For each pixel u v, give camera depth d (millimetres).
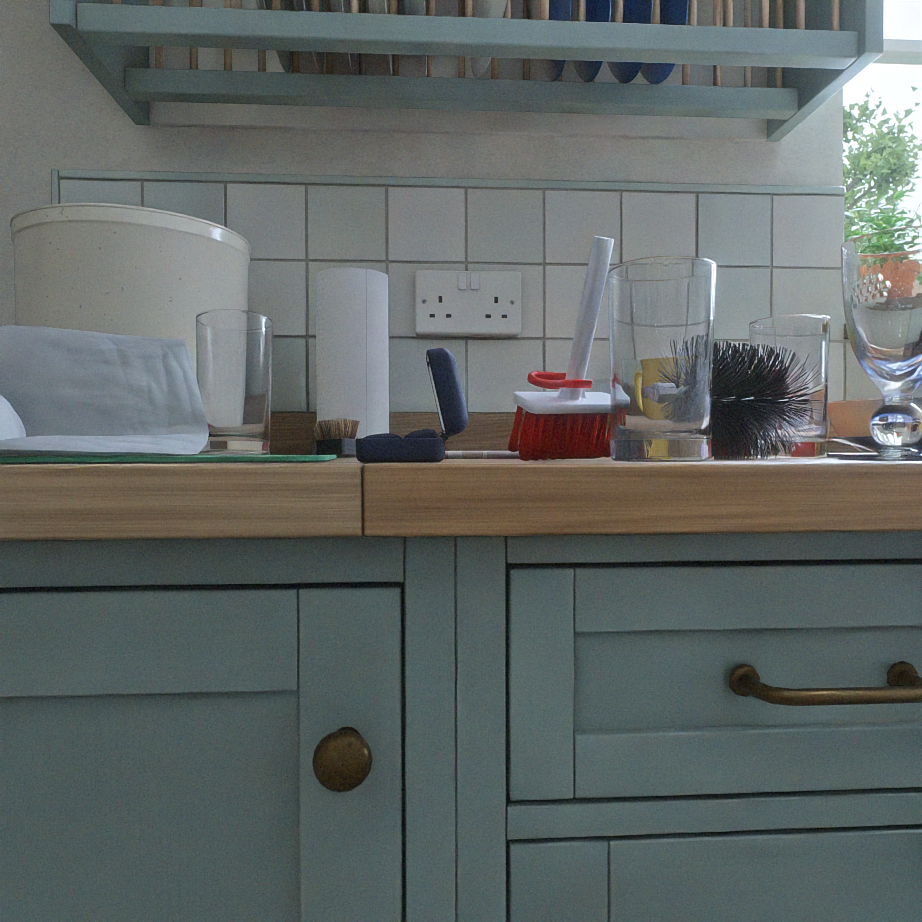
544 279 1034
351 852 431
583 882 440
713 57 827
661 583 441
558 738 438
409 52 815
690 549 442
